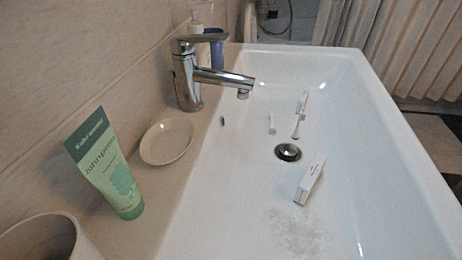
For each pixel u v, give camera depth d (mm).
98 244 269
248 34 1123
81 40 261
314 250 352
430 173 333
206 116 457
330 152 508
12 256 187
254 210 407
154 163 338
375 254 336
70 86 253
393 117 436
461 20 1296
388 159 387
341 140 526
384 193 369
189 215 333
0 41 184
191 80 426
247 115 619
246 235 372
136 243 268
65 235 214
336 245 356
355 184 431
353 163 466
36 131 221
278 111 635
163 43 454
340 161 484
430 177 327
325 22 1425
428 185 317
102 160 234
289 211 404
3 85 190
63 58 241
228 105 553
